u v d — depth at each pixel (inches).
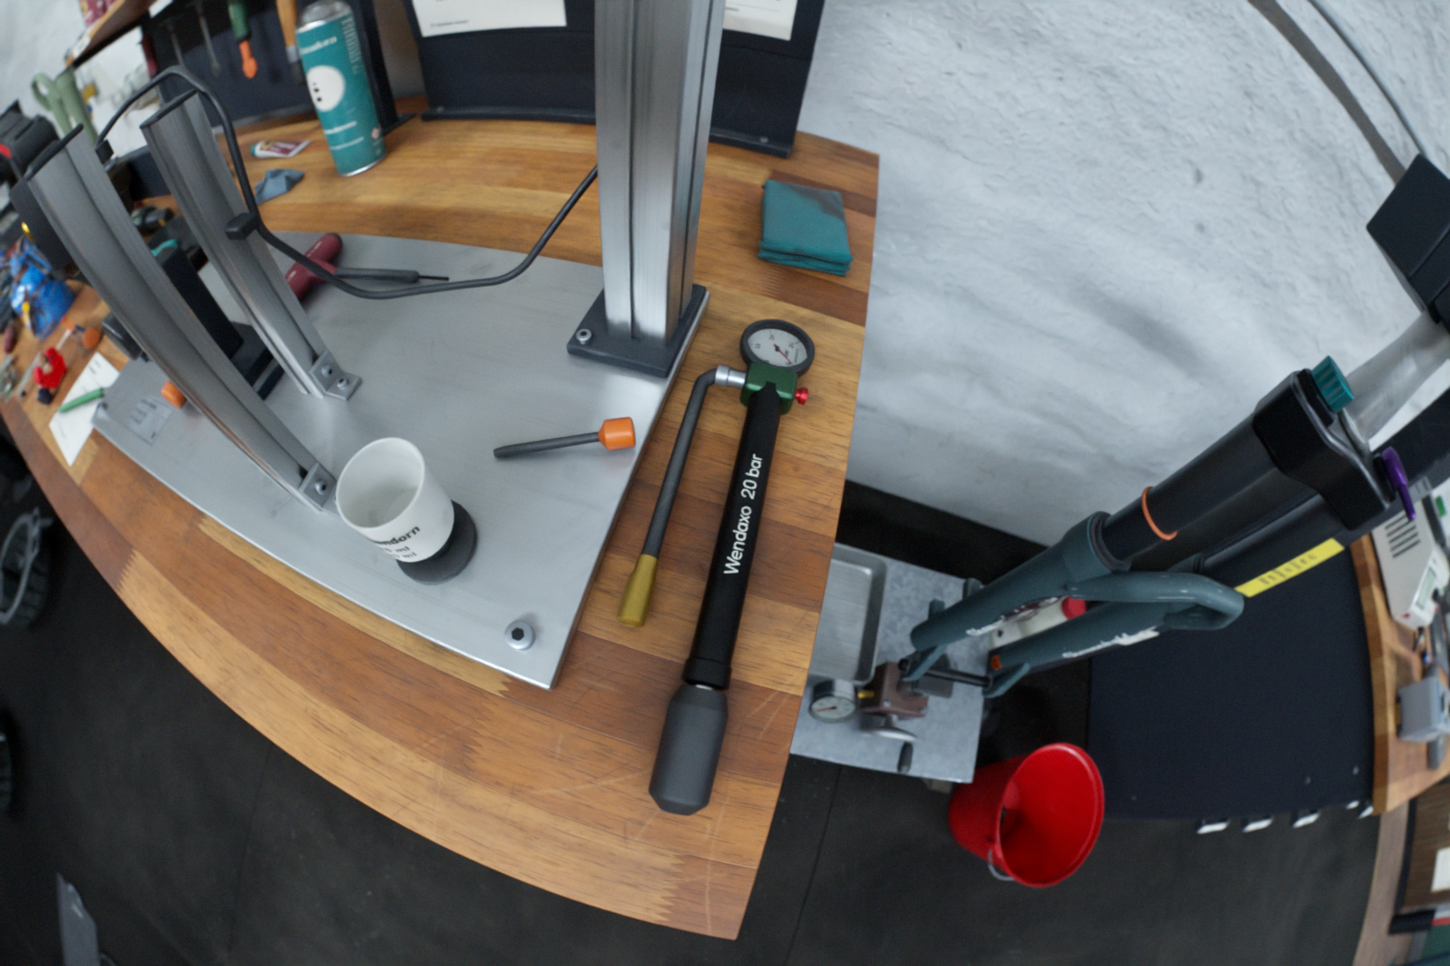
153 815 22.56
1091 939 28.95
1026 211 21.30
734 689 8.65
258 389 9.31
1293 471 5.58
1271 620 22.03
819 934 30.49
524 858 6.79
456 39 14.75
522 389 10.50
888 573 31.23
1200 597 8.49
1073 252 22.08
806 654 9.08
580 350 10.84
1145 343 25.03
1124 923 29.39
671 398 11.38
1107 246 20.62
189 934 17.48
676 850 7.22
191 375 4.67
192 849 22.80
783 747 8.25
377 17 16.06
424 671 8.03
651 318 10.26
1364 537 14.56
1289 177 10.23
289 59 11.94
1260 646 22.44
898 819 35.61
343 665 7.76
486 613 8.26
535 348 11.07
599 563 9.25
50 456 7.74
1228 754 21.81
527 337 11.21
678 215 8.17
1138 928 28.80
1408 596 10.34
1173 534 9.08
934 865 33.68
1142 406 29.52
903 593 32.60
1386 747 8.04
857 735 27.99
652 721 8.23
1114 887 31.69
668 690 8.51
